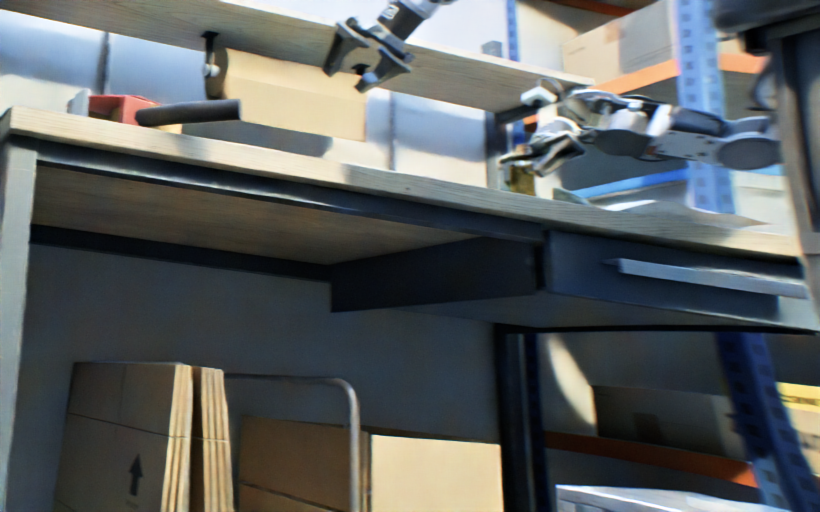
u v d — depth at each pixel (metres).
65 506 1.373
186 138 1.050
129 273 1.680
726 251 1.325
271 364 1.736
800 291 1.300
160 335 1.673
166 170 1.060
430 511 1.181
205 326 1.708
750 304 1.320
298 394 1.741
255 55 1.671
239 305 1.743
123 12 1.628
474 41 2.107
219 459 1.050
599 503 0.886
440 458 1.202
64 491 1.395
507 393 1.858
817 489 1.489
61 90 1.721
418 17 1.101
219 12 1.596
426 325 1.878
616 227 1.244
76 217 1.494
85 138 1.006
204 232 1.533
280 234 1.490
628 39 1.942
